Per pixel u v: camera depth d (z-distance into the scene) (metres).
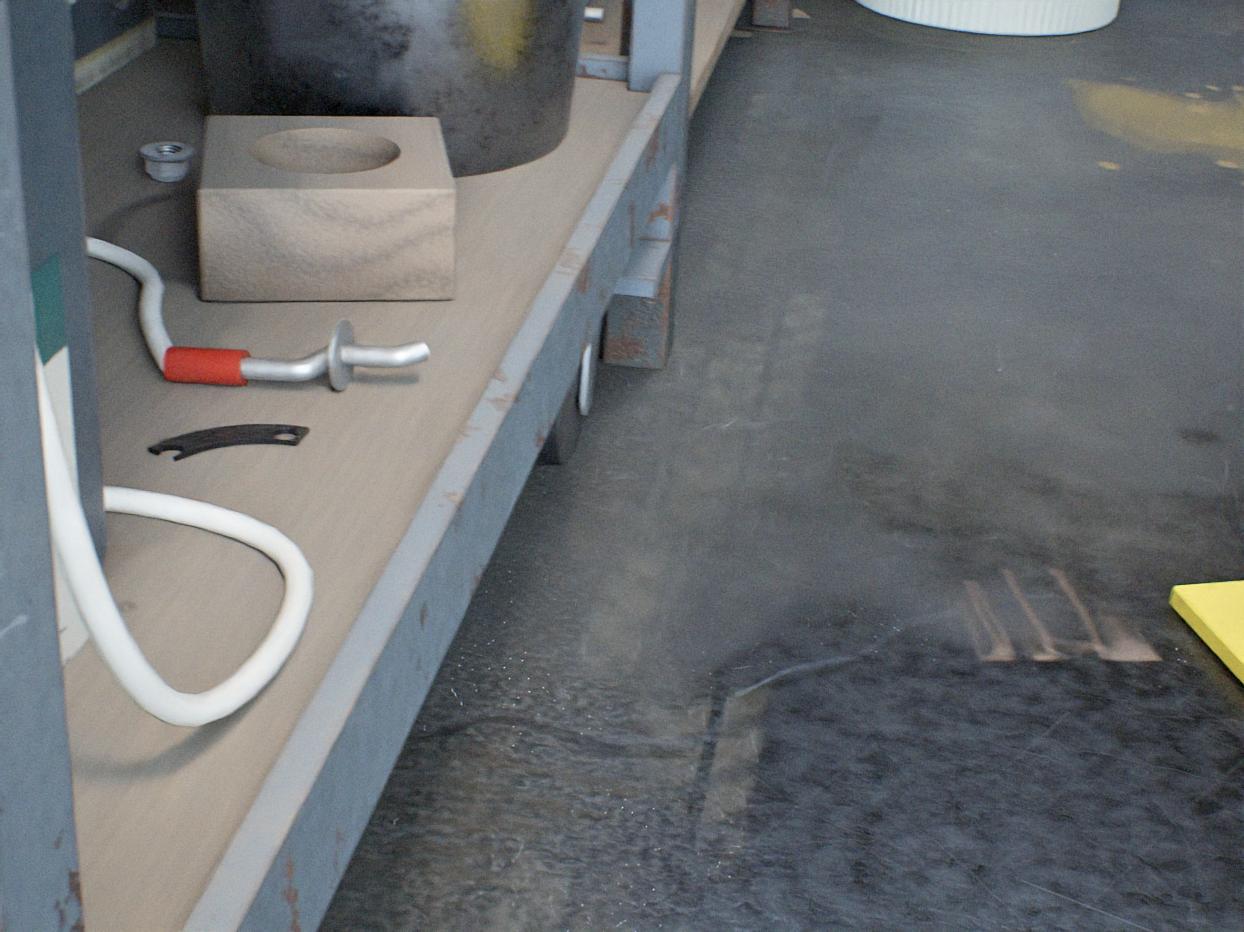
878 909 0.787
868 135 1.750
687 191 1.583
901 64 1.979
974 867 0.815
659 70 1.082
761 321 1.342
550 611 0.981
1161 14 2.242
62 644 0.538
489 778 0.852
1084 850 0.829
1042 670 0.956
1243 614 0.989
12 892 0.308
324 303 0.788
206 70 0.963
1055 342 1.336
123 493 0.619
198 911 0.435
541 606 0.985
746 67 1.936
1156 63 2.039
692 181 1.607
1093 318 1.380
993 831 0.838
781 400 1.226
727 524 1.074
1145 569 1.054
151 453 0.661
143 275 0.783
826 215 1.548
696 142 1.704
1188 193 1.649
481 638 0.955
